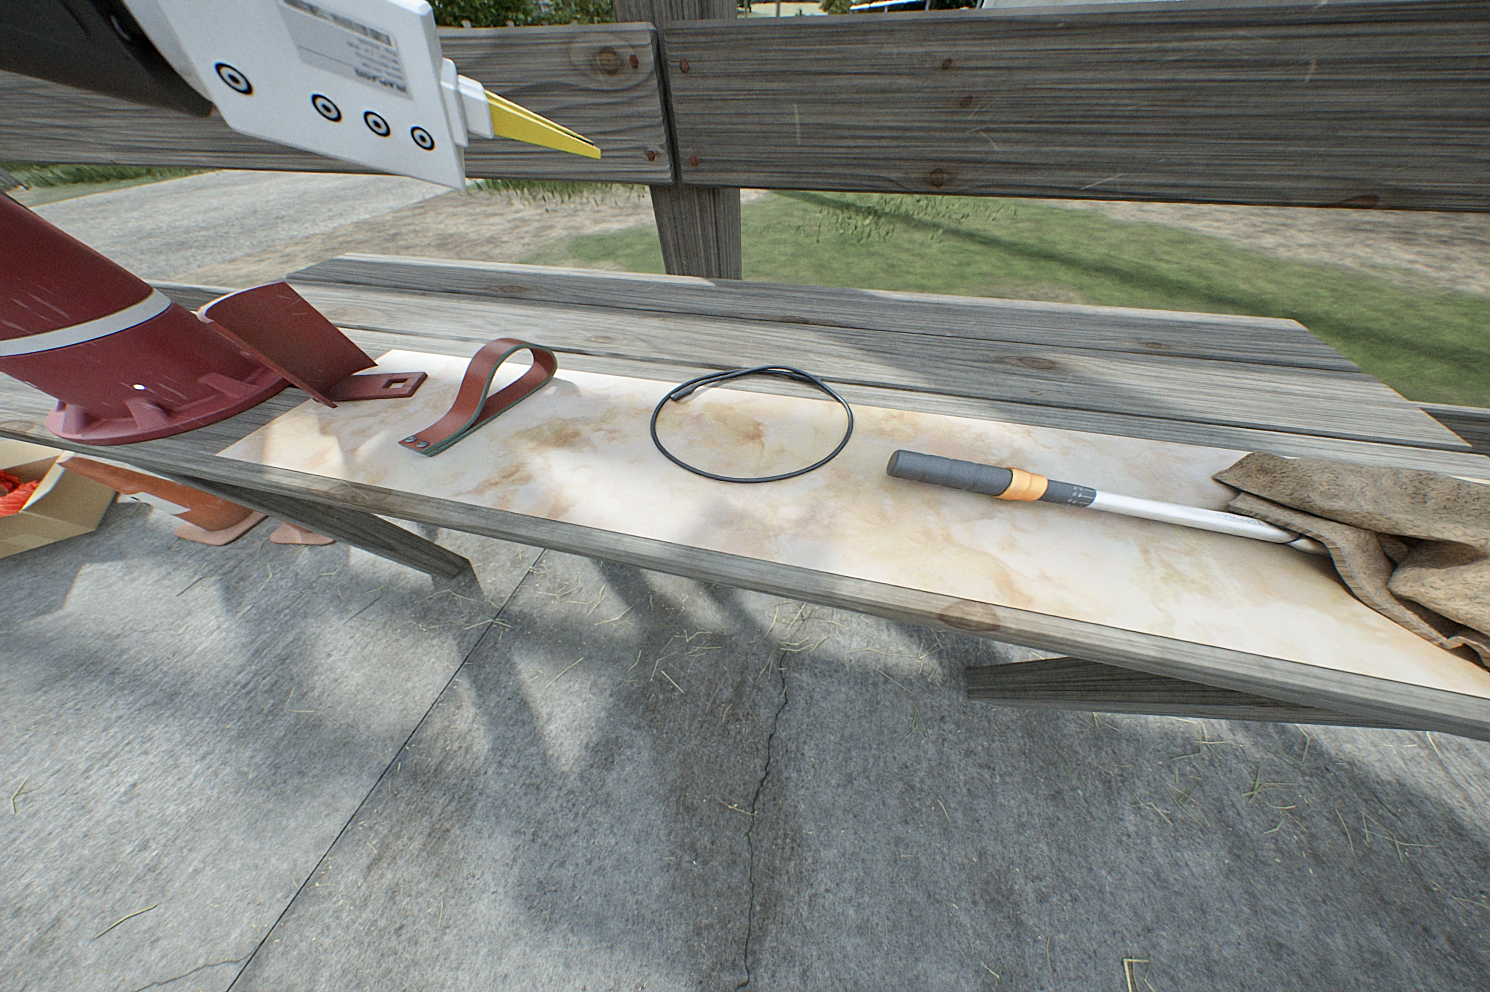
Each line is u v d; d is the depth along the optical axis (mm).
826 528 256
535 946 519
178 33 119
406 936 527
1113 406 337
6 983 507
